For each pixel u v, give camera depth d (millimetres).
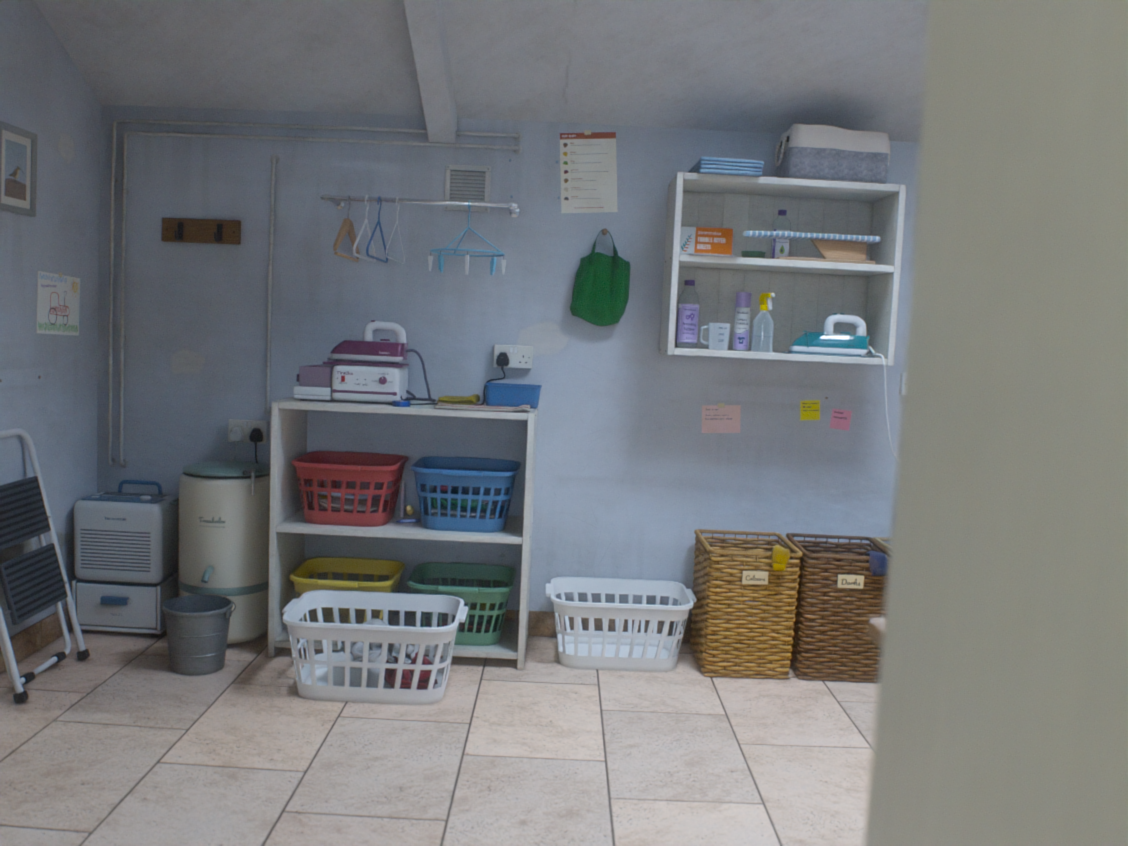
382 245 3705
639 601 3834
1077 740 472
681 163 3680
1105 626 454
